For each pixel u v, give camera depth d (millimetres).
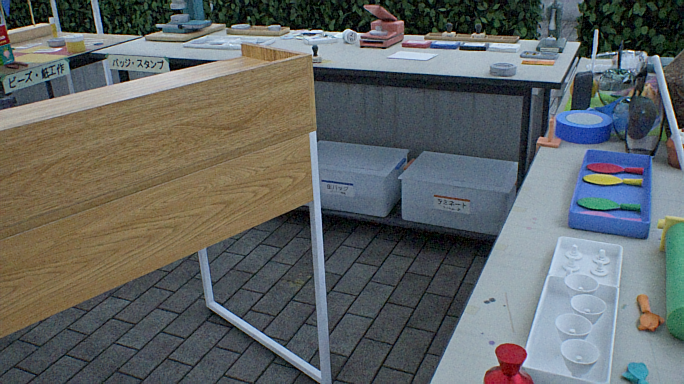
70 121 1029
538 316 779
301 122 1390
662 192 1134
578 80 1490
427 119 3068
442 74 1975
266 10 3270
